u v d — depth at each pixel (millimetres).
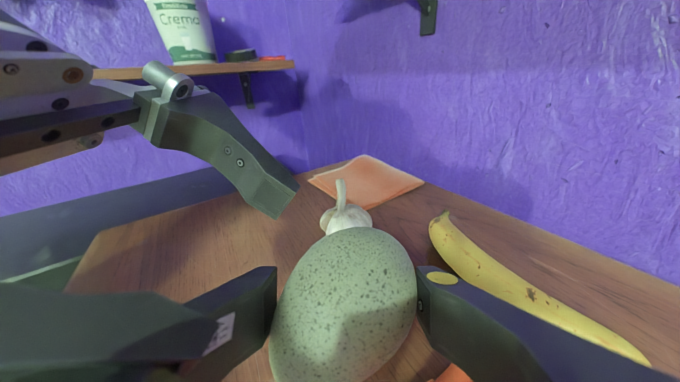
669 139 176
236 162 130
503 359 65
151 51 542
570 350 56
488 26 254
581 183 227
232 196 366
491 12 248
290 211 315
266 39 658
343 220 224
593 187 220
